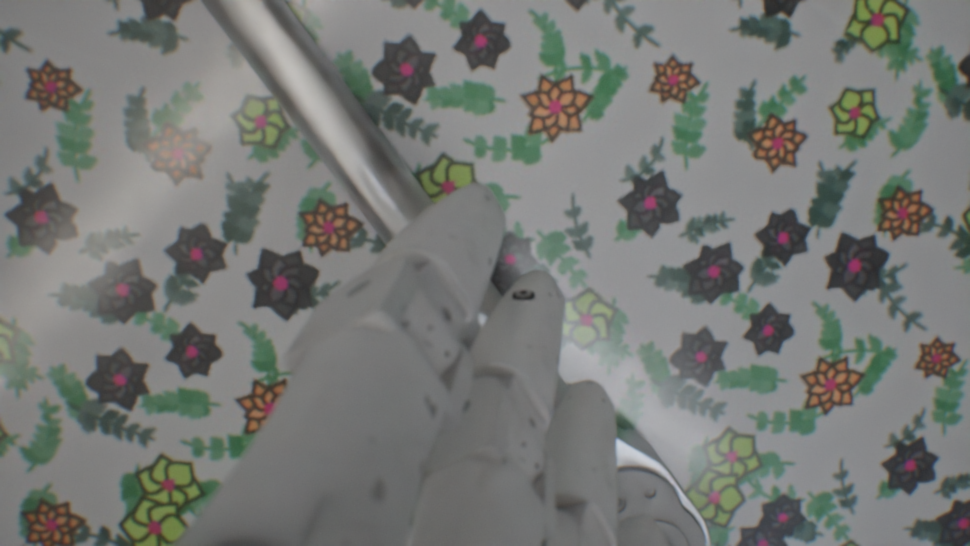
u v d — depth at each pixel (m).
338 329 0.058
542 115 0.166
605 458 0.097
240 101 0.160
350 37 0.160
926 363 0.183
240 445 0.172
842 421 0.183
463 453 0.068
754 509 0.185
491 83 0.164
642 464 0.163
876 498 0.187
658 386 0.178
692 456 0.182
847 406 0.183
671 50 0.166
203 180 0.162
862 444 0.185
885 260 0.178
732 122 0.170
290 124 0.162
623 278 0.173
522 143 0.167
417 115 0.164
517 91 0.165
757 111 0.170
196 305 0.167
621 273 0.173
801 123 0.171
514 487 0.066
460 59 0.163
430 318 0.066
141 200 0.162
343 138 0.145
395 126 0.164
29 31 0.155
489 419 0.072
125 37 0.157
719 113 0.169
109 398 0.168
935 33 0.170
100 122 0.159
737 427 0.181
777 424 0.182
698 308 0.176
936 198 0.176
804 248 0.176
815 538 0.188
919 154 0.174
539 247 0.171
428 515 0.063
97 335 0.166
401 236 0.079
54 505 0.171
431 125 0.164
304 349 0.059
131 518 0.173
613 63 0.165
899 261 0.178
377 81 0.162
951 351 0.183
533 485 0.077
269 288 0.167
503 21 0.162
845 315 0.179
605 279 0.173
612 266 0.173
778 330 0.178
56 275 0.163
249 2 0.140
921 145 0.174
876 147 0.173
